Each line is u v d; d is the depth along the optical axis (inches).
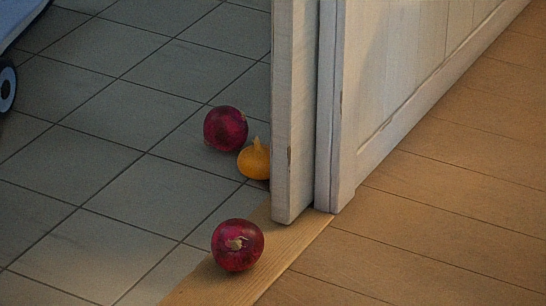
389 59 94.76
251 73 108.41
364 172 95.34
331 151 89.78
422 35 99.35
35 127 101.00
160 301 83.61
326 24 85.11
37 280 85.26
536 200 93.86
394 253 88.47
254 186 94.65
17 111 102.96
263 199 93.30
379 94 94.84
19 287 84.62
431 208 92.90
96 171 96.02
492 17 111.86
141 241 88.97
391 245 89.23
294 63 84.33
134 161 97.19
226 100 104.72
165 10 117.82
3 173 95.64
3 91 100.49
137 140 99.62
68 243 88.67
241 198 93.37
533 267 87.31
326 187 91.12
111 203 92.66
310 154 90.26
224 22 115.98
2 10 110.99
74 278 85.50
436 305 83.92
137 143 99.26
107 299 83.76
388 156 98.48
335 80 86.94
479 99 105.65
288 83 84.77
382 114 96.38
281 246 88.64
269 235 89.66
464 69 108.93
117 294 84.19
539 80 108.39
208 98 104.95
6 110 101.71
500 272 86.83
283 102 85.65
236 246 84.37
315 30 85.77
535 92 106.73
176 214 91.65
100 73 108.14
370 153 95.39
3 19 109.36
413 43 98.11
